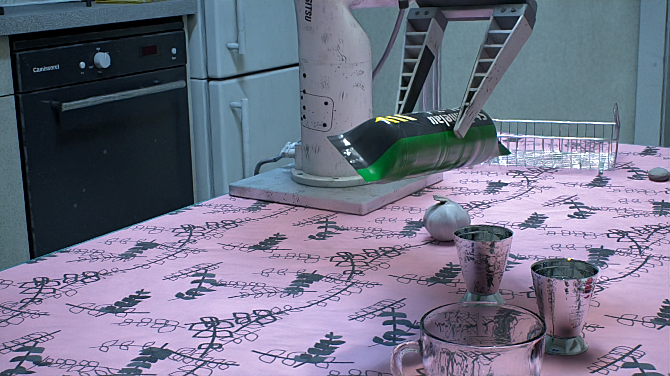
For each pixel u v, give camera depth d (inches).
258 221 48.09
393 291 38.32
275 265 41.64
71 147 103.02
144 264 42.15
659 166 57.22
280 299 37.75
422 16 35.33
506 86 131.68
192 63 117.48
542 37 127.60
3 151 96.70
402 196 51.51
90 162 105.37
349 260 42.06
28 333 35.05
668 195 51.03
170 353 33.09
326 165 51.92
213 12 114.19
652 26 119.20
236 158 119.76
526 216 47.89
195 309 36.94
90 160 105.34
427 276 39.89
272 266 41.52
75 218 104.53
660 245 43.09
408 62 34.70
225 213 49.60
